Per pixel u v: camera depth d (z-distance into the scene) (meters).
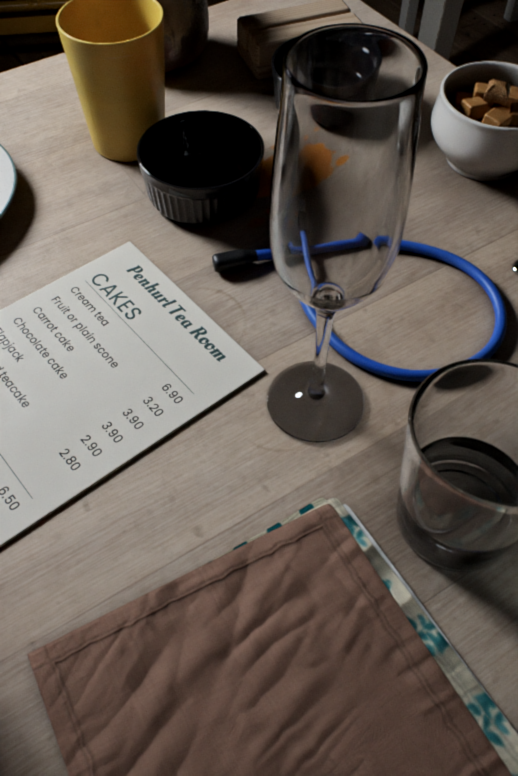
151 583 0.376
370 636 0.356
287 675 0.345
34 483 0.407
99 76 0.510
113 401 0.439
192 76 0.645
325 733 0.331
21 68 0.652
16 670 0.351
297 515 0.397
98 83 0.515
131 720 0.334
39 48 2.059
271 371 0.455
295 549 0.382
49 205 0.545
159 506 0.401
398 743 0.328
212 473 0.413
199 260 0.512
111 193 0.553
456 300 0.490
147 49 0.505
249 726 0.332
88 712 0.336
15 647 0.357
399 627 0.358
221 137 0.555
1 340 0.467
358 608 0.364
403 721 0.334
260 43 0.617
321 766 0.323
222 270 0.498
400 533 0.392
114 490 0.407
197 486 0.409
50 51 2.049
